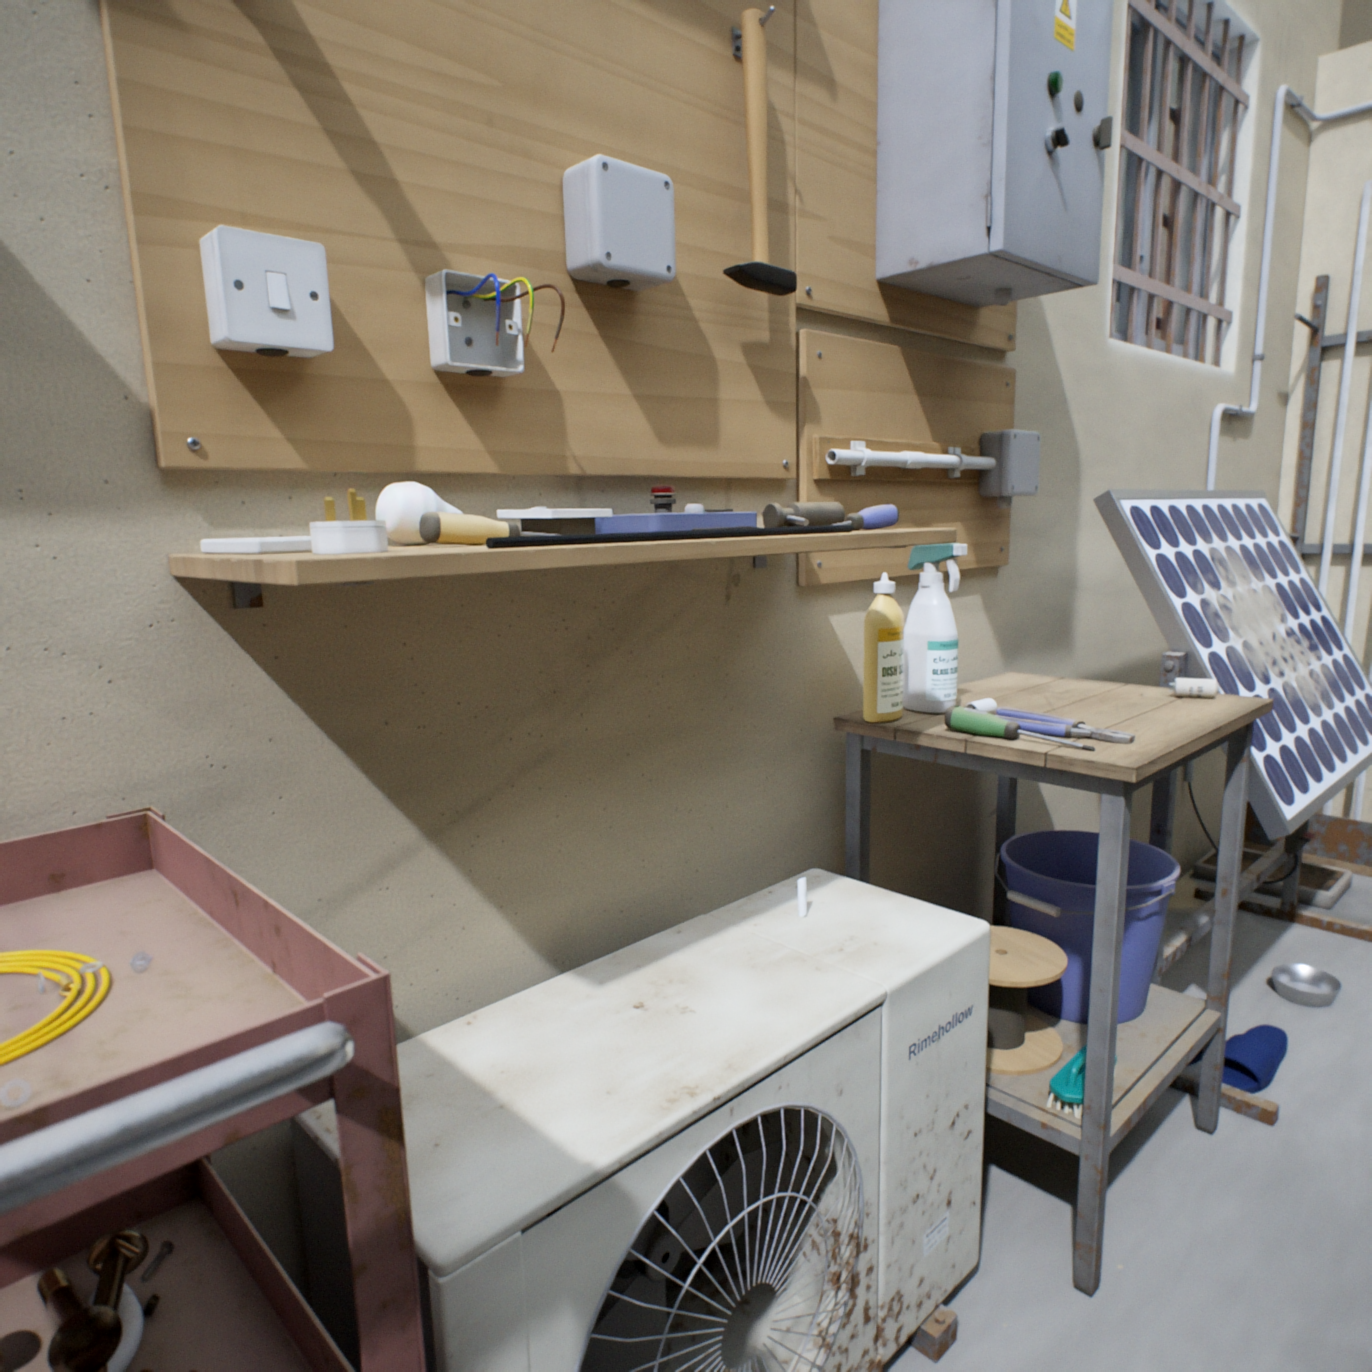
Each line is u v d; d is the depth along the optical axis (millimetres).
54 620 738
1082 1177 1249
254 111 778
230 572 684
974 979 1168
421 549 745
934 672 1398
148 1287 732
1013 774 1239
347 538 665
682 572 1200
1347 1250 1338
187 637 806
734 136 1150
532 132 958
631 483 1125
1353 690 2090
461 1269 674
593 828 1147
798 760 1410
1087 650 2075
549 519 935
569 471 1039
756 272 1129
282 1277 677
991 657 1780
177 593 797
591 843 1148
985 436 1614
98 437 744
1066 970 1507
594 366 1046
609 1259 778
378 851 953
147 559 778
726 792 1307
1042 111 1261
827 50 1247
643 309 1084
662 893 1243
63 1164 317
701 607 1231
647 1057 904
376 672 929
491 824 1044
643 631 1166
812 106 1239
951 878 1773
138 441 764
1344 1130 1594
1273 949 2250
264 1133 905
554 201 986
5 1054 500
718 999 1009
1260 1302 1255
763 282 1140
